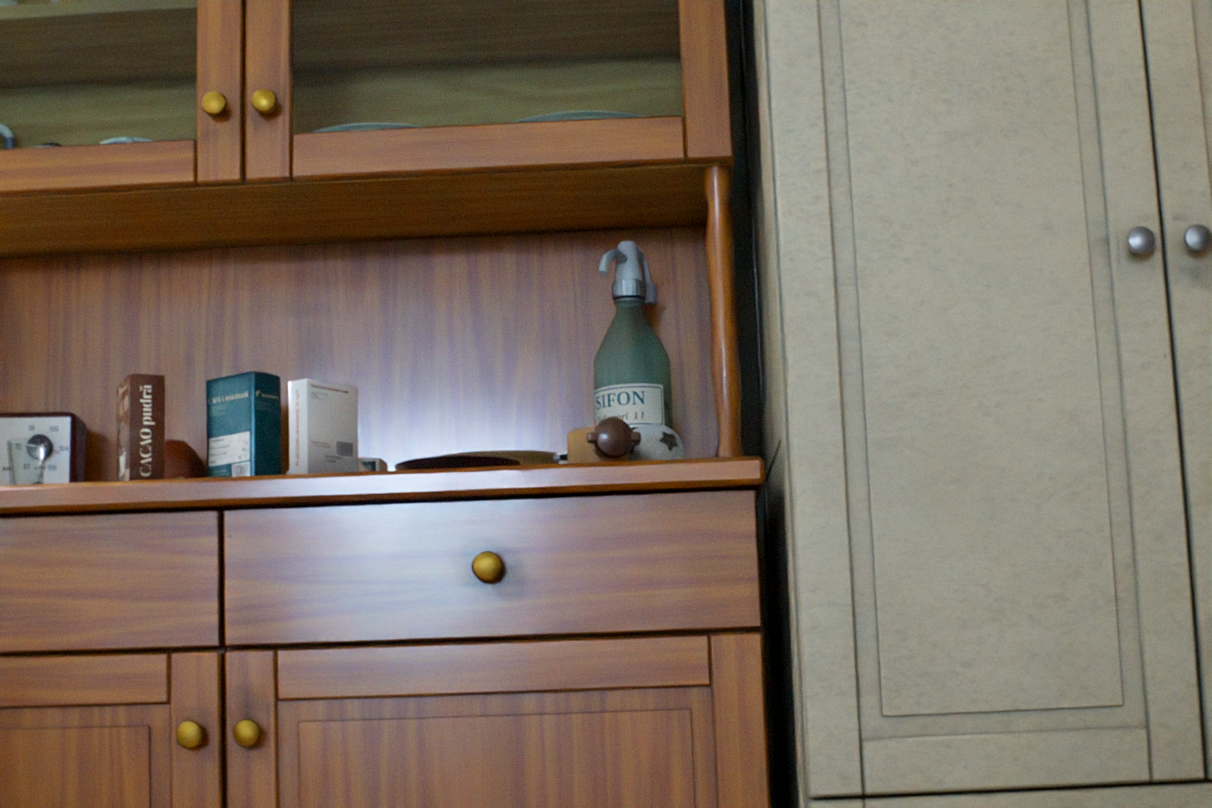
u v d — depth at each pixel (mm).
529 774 2037
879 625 1969
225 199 2344
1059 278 2022
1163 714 1941
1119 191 2033
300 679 2060
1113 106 2049
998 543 1979
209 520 2092
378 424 2513
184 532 2091
